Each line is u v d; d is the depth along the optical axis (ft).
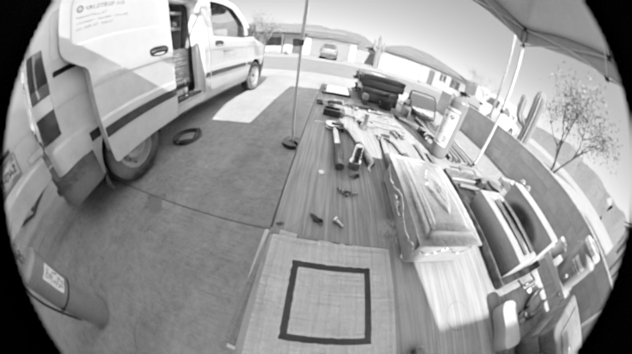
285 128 7.200
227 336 0.462
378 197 1.249
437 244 0.697
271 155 5.599
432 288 0.721
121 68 1.848
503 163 8.099
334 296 0.677
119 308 1.198
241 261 2.884
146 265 2.159
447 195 0.947
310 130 1.925
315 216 1.011
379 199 1.235
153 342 1.120
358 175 1.393
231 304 2.216
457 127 1.617
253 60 10.951
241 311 0.565
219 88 7.391
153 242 2.589
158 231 2.822
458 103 1.480
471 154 8.811
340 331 0.548
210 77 6.335
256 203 4.033
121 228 2.459
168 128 6.225
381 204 1.198
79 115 1.279
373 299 0.672
